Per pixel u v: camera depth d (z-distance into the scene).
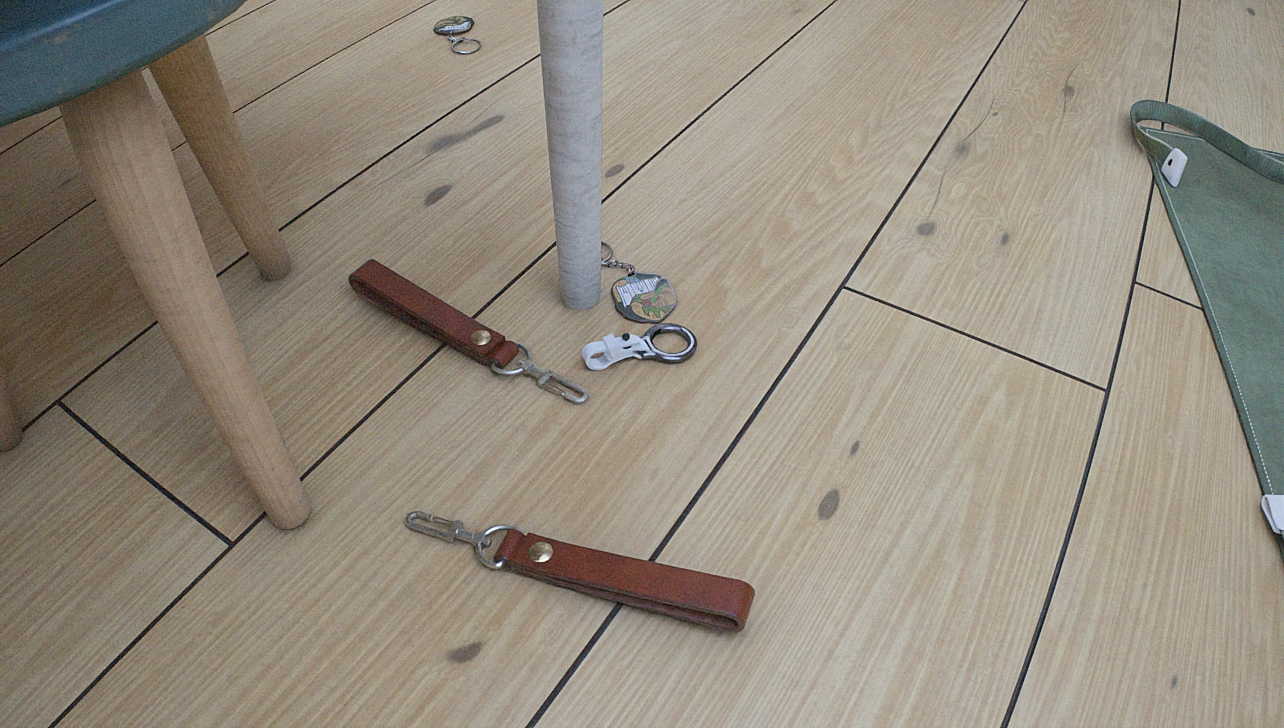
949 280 0.615
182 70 0.453
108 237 0.646
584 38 0.456
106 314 0.580
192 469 0.485
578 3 0.441
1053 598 0.431
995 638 0.415
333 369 0.546
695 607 0.407
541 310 0.587
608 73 0.830
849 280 0.613
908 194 0.691
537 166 0.711
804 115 0.777
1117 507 0.472
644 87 0.810
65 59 0.269
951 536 0.461
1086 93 0.838
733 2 0.962
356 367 0.547
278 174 0.706
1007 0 1.010
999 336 0.574
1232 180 0.730
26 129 0.783
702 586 0.415
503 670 0.405
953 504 0.476
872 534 0.462
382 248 0.634
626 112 0.775
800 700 0.395
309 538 0.455
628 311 0.583
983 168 0.723
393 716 0.385
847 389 0.538
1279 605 0.418
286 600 0.427
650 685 0.401
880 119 0.777
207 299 0.374
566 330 0.573
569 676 0.407
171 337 0.376
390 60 0.854
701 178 0.700
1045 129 0.778
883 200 0.684
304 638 0.412
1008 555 0.451
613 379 0.542
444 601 0.431
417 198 0.679
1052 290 0.609
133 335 0.565
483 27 0.907
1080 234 0.660
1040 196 0.696
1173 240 0.659
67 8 0.265
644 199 0.679
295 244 0.638
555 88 0.477
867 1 0.978
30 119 0.798
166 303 0.363
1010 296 0.604
